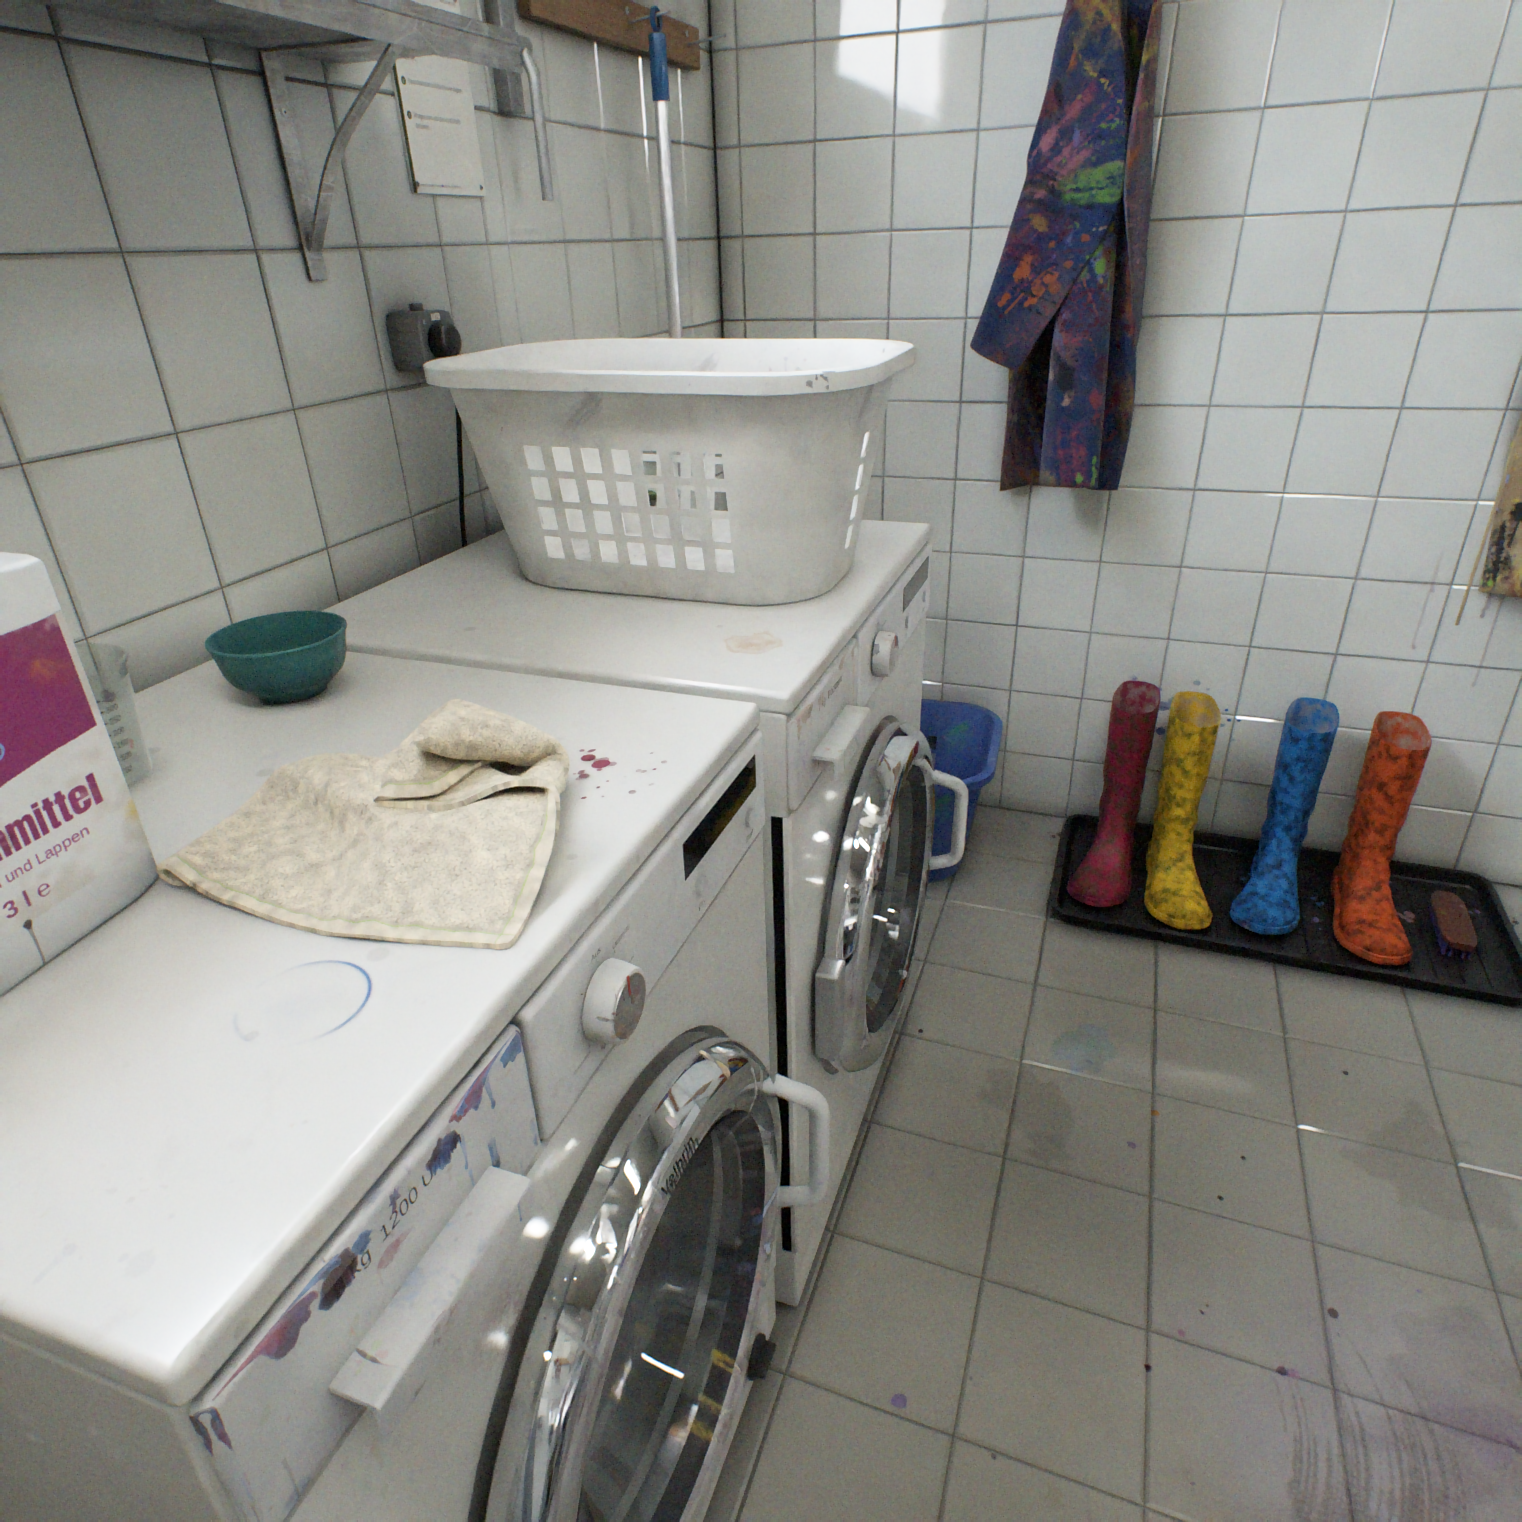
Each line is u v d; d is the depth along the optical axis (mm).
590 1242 617
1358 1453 1100
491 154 1308
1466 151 1550
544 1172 597
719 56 1846
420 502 1267
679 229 1827
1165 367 1814
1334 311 1693
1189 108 1642
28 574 526
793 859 941
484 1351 559
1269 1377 1172
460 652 971
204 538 981
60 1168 434
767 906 971
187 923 589
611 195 1594
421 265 1213
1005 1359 1197
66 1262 394
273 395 1035
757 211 1940
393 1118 453
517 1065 541
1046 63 1681
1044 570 2050
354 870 608
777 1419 1144
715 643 972
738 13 1806
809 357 1184
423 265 1216
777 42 1805
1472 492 1738
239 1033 504
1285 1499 1063
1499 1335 1211
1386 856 1847
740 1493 1080
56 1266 392
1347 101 1575
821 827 1023
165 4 790
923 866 1441
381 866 596
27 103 787
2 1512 511
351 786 648
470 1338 543
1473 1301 1249
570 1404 582
